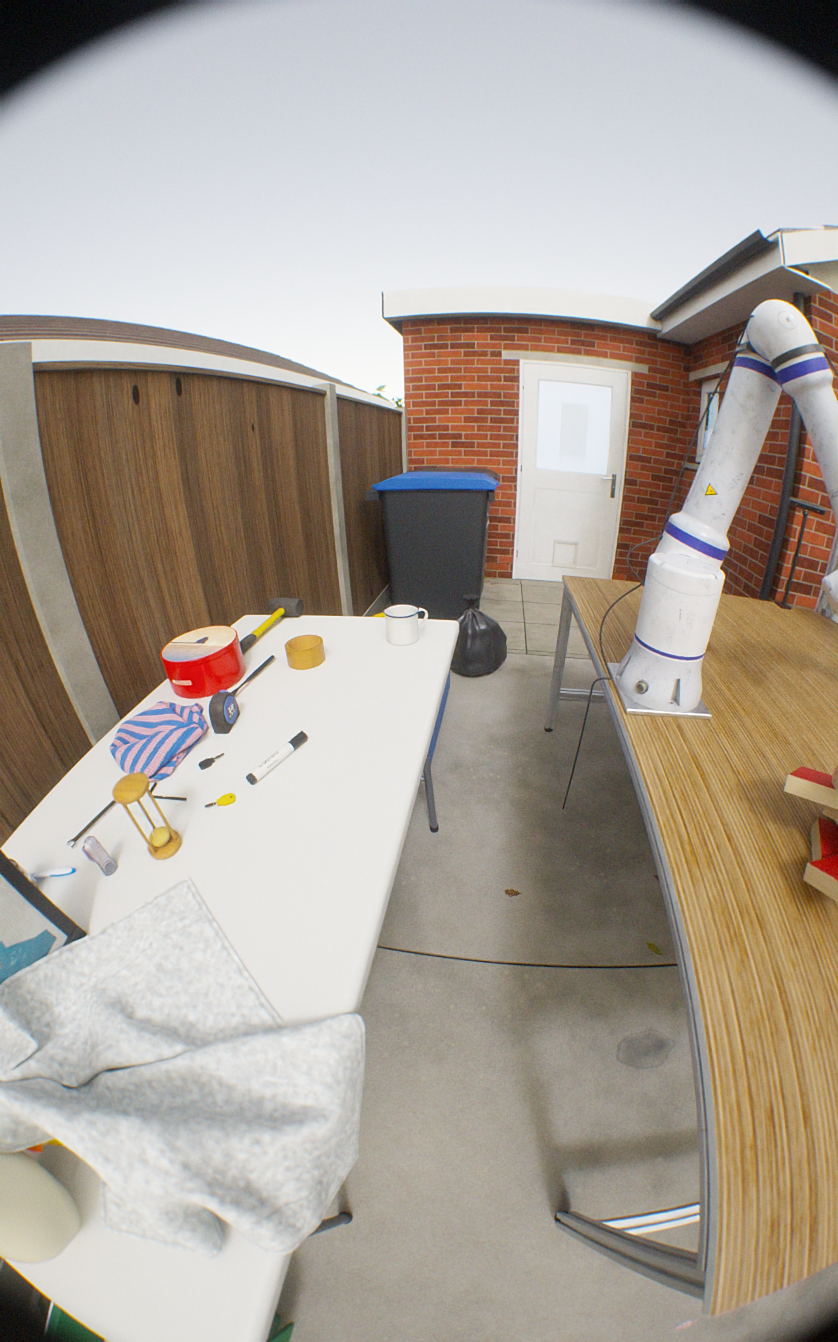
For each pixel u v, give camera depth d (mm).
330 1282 309
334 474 1979
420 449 3391
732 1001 331
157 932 406
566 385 2888
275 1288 106
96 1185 141
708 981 360
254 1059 288
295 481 1653
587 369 2760
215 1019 336
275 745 733
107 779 642
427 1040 877
